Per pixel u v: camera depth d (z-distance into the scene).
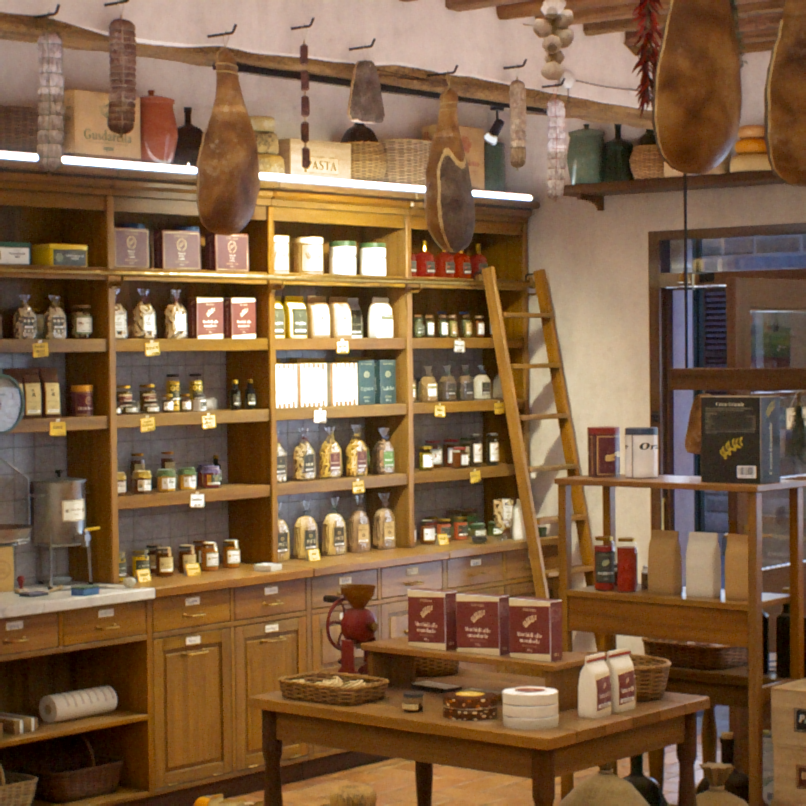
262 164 8.697
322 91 9.347
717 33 4.465
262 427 8.740
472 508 10.023
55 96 6.164
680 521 9.900
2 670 7.957
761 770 6.549
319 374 9.016
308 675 6.181
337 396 9.102
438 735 5.673
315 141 8.986
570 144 9.706
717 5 4.474
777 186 9.213
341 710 5.854
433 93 7.838
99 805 7.737
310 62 7.182
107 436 8.035
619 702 5.741
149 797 7.998
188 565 8.326
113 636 7.786
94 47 6.606
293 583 8.539
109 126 6.371
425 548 9.376
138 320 8.241
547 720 5.514
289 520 9.180
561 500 7.006
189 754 8.096
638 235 9.704
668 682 7.273
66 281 8.170
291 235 9.178
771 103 4.791
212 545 8.507
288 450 9.172
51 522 7.897
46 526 7.903
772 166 4.805
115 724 7.796
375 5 7.418
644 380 9.704
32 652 7.488
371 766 8.920
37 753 8.091
